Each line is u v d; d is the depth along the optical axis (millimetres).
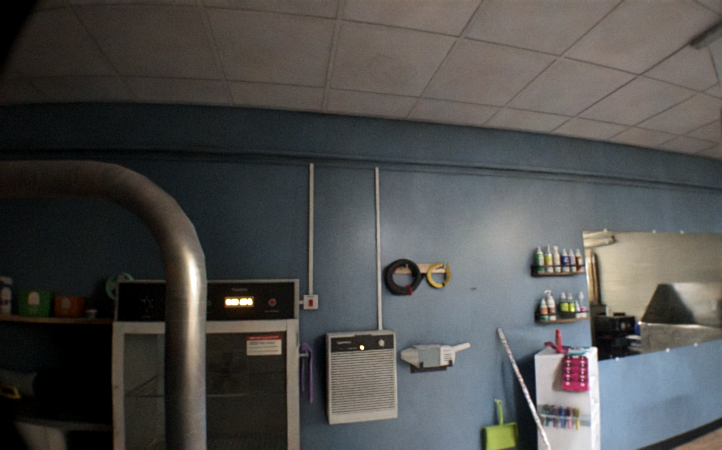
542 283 2710
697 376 2966
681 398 2883
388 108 2490
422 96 2334
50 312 1837
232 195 2285
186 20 1559
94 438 1848
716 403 2989
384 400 2120
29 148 1979
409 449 2289
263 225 2301
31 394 1676
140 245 2107
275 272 2273
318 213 2396
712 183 3397
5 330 1821
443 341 2458
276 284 1680
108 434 1873
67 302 1849
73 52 1659
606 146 3086
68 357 1905
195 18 1553
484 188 2721
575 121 2719
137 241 2106
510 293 2634
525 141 2879
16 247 1914
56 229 1996
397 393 2331
